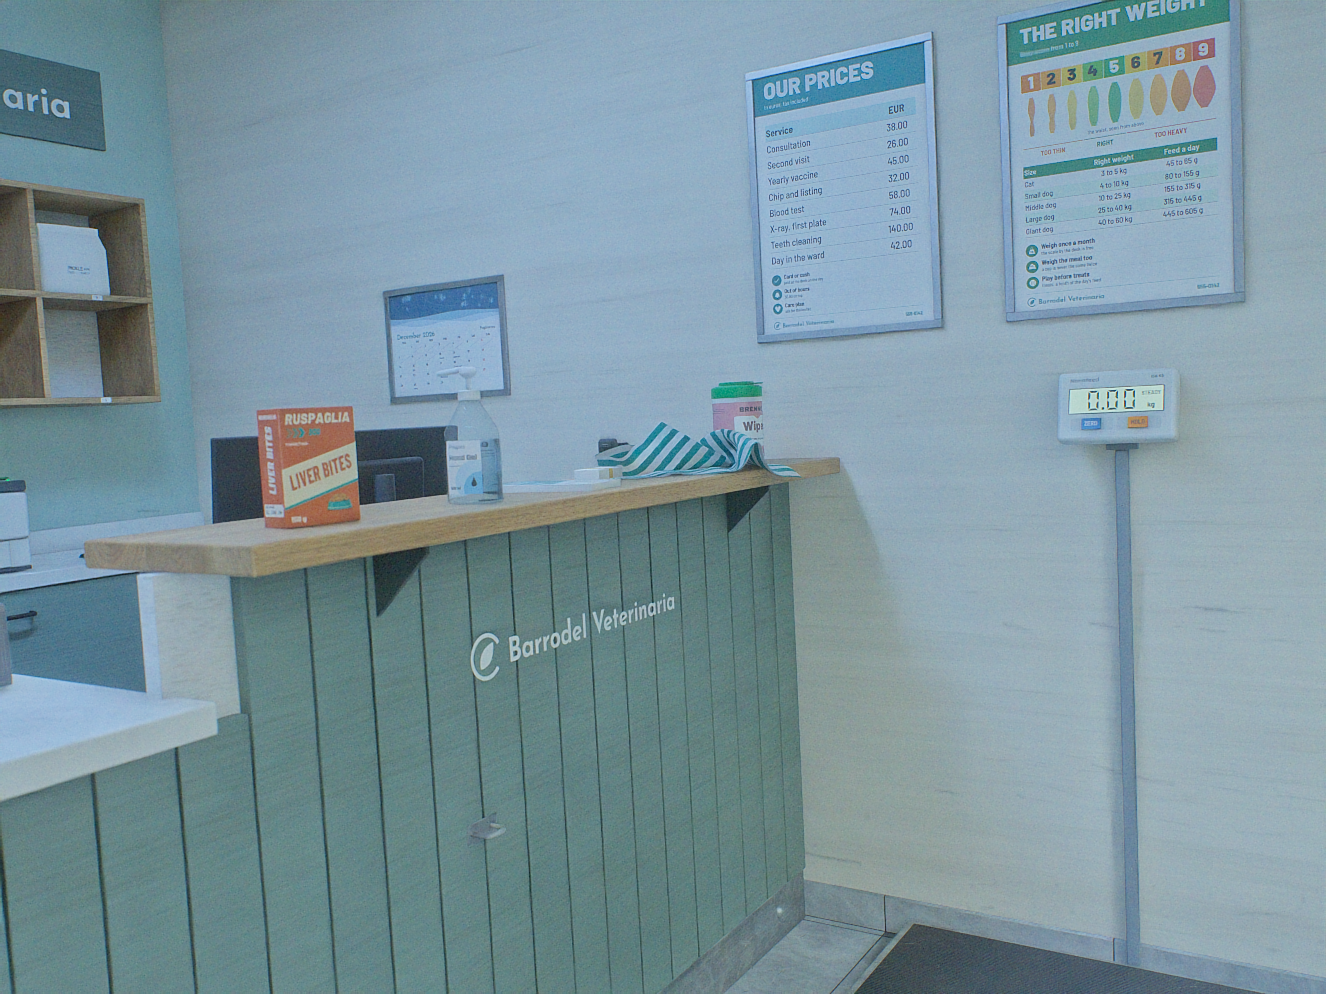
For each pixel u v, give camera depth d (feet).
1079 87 7.451
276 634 4.699
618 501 6.046
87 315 11.547
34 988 3.851
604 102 9.414
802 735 8.959
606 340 9.610
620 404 9.591
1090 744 7.800
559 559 6.312
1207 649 7.359
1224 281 7.104
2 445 10.855
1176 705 7.488
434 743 5.475
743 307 8.904
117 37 11.867
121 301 10.929
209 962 4.423
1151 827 7.637
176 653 4.391
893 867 8.649
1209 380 7.216
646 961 7.028
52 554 11.001
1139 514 7.505
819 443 8.665
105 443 11.729
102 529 11.634
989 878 8.259
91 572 9.944
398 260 10.777
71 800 3.963
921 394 8.212
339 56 10.949
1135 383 7.257
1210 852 7.456
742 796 8.087
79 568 9.853
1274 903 7.282
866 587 8.566
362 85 10.825
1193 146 7.129
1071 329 7.629
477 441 5.459
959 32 7.847
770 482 7.543
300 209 11.415
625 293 9.469
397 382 10.893
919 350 8.191
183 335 12.499
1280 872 7.248
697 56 8.925
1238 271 7.042
